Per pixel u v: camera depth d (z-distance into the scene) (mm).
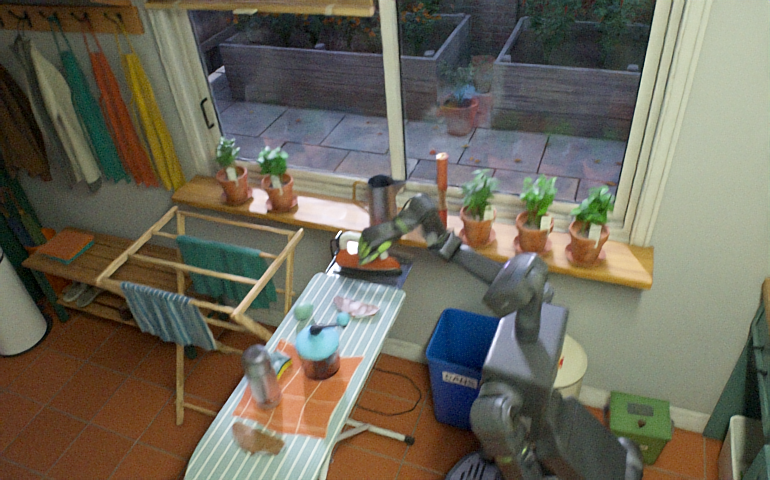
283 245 2757
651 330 2263
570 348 2260
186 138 2543
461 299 2542
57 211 3302
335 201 2397
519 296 1312
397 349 2917
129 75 2366
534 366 1406
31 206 3339
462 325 2575
